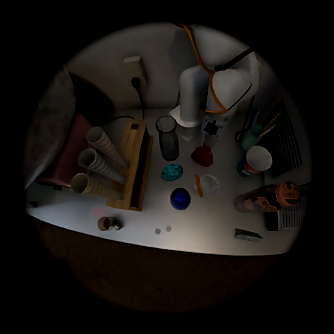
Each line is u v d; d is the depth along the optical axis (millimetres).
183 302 980
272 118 439
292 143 337
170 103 688
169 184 541
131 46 424
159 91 621
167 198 522
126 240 482
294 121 324
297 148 316
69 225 520
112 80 575
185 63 476
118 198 388
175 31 364
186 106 463
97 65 500
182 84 387
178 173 494
